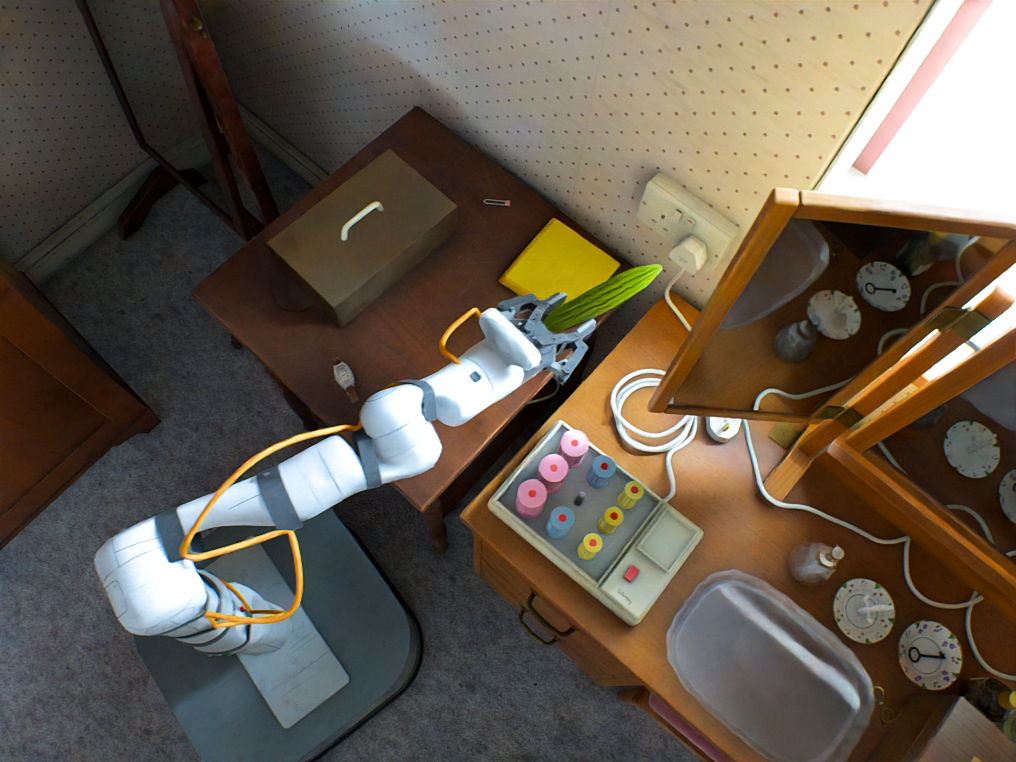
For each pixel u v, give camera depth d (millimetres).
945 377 828
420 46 1317
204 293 1260
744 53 856
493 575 1459
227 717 1390
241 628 1150
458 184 1361
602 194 1260
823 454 1114
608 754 1658
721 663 1053
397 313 1257
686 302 1274
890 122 1021
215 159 1566
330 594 1485
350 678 1426
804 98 843
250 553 1500
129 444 1893
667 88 982
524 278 1277
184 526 804
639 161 1131
